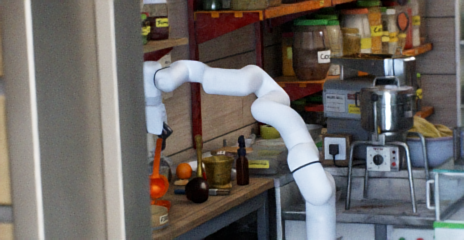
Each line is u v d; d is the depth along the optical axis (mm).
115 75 856
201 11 5553
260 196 5015
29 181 798
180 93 5510
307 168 4320
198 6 5658
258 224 5074
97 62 859
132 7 902
